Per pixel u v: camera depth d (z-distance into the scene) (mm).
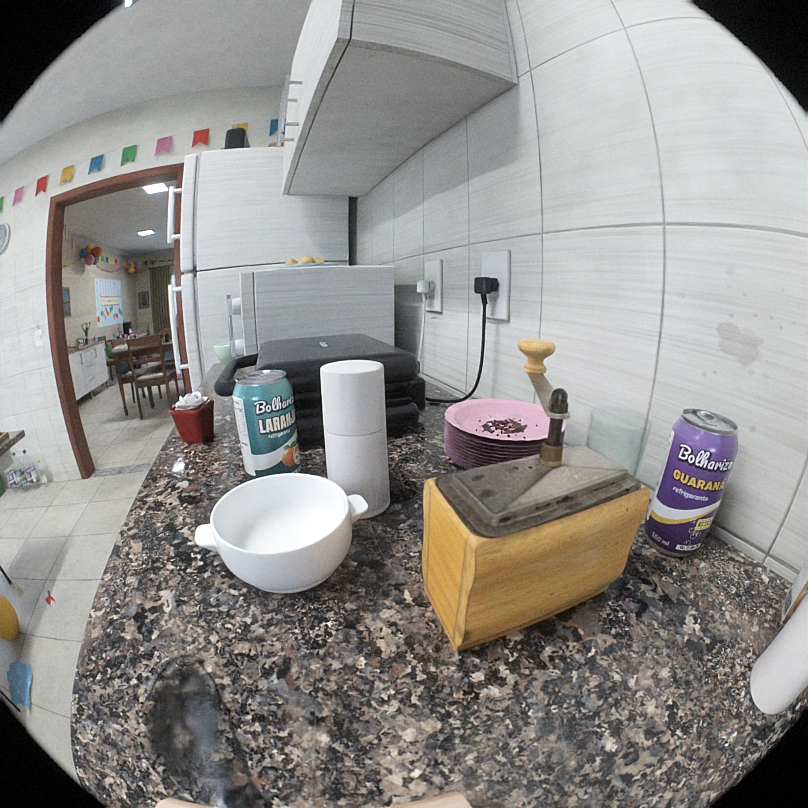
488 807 83
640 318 335
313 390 447
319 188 994
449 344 750
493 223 544
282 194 1015
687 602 184
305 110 503
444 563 190
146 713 107
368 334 815
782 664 71
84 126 1102
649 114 231
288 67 1442
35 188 1081
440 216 696
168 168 1580
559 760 102
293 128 692
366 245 1175
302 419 453
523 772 100
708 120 170
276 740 117
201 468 402
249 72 1395
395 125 575
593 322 401
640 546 257
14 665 390
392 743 123
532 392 532
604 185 329
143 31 552
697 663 131
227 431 524
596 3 179
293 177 857
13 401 1464
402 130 600
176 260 1828
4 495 1415
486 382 645
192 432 470
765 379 205
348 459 300
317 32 394
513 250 514
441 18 299
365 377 282
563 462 191
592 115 301
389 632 198
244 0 670
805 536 156
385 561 266
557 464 185
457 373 737
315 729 128
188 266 1041
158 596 200
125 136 1332
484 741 122
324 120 530
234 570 209
